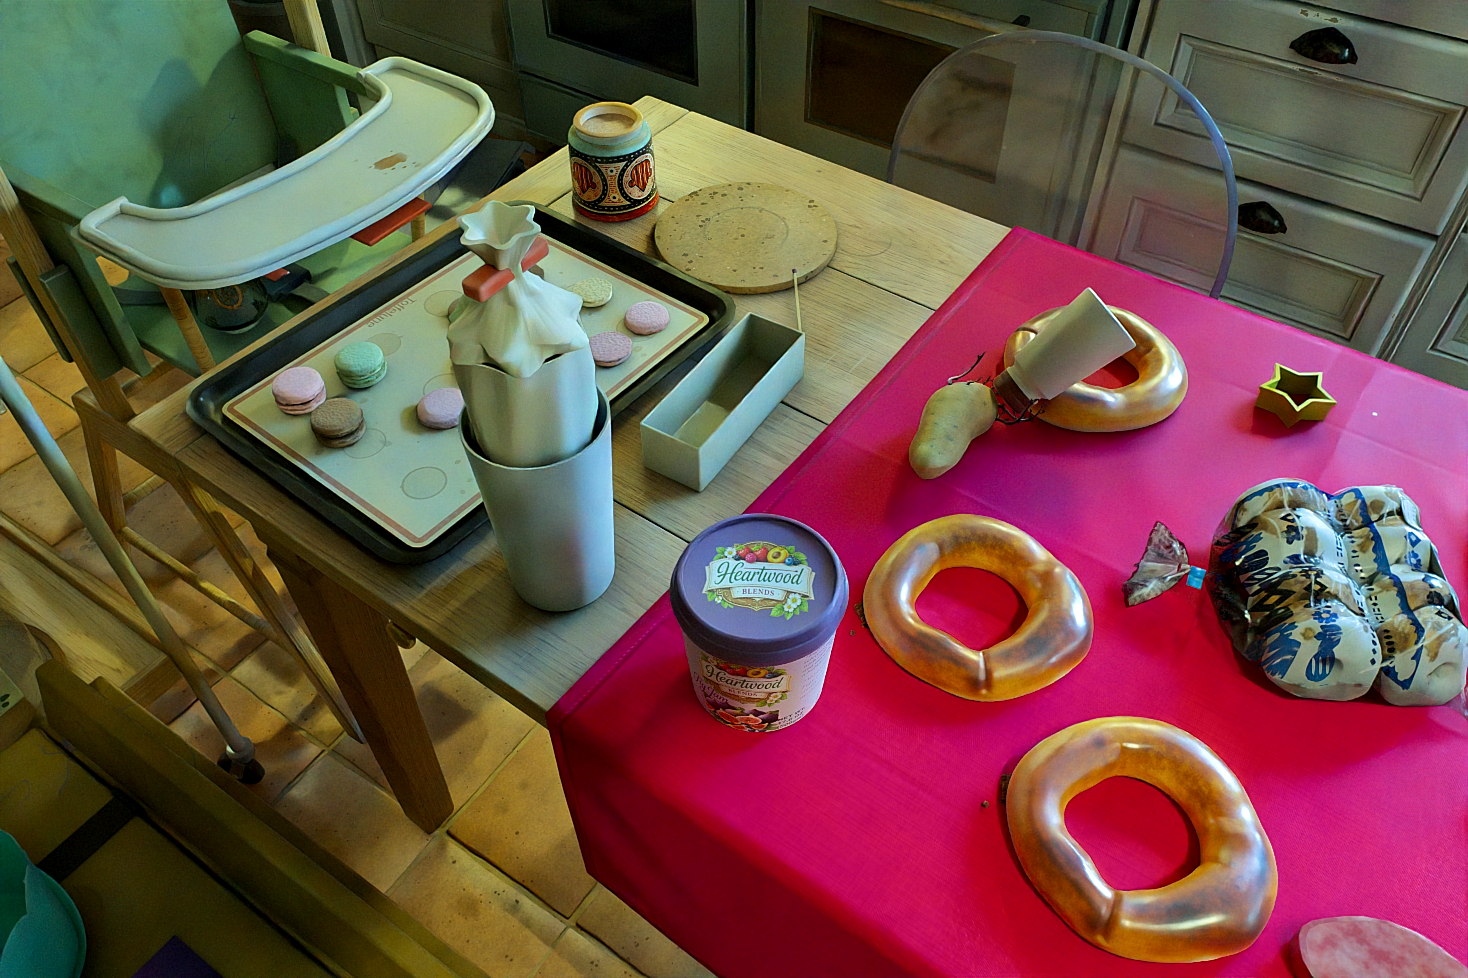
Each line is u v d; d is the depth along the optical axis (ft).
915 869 2.270
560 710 2.524
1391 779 2.409
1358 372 3.315
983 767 2.430
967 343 3.419
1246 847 2.193
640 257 3.635
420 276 3.646
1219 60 5.434
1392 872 2.267
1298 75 5.264
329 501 2.969
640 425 2.951
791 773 2.419
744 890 2.407
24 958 2.789
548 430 2.273
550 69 7.806
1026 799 2.286
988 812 2.357
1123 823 2.341
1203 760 2.329
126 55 4.446
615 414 3.124
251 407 3.206
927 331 3.456
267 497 2.990
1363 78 5.072
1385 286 5.589
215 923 3.156
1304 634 2.437
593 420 2.410
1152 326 3.328
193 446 3.123
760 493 2.995
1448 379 5.865
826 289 3.612
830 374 3.326
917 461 2.914
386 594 2.764
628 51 7.416
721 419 3.184
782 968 2.571
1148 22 5.542
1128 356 3.325
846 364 3.357
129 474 6.461
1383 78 5.026
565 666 2.617
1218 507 2.952
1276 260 5.888
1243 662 2.617
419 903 4.726
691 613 2.253
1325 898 2.230
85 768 3.694
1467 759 2.442
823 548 2.380
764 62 6.733
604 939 4.618
